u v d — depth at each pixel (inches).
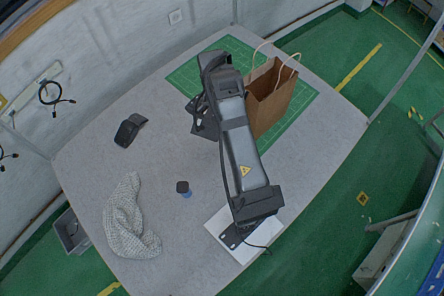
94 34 37.77
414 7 108.09
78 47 37.05
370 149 74.57
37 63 31.95
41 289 55.65
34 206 53.54
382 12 111.92
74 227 65.72
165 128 39.98
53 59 34.33
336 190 69.39
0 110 30.35
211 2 52.66
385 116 80.02
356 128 39.13
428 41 20.04
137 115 40.17
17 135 27.92
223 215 33.54
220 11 57.26
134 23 42.81
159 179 36.38
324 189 69.73
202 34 59.78
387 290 29.65
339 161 36.72
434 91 86.30
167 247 32.16
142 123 39.24
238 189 16.29
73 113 47.10
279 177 36.03
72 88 42.52
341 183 70.22
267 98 28.76
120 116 41.36
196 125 19.82
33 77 33.05
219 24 61.07
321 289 57.30
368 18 107.89
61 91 37.55
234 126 16.96
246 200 16.01
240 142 16.82
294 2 75.98
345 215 66.00
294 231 65.06
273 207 15.92
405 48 98.47
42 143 44.56
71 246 61.05
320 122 39.73
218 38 48.82
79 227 65.79
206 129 21.72
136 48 48.29
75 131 51.05
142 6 40.87
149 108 41.77
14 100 31.76
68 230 65.21
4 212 43.93
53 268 59.57
